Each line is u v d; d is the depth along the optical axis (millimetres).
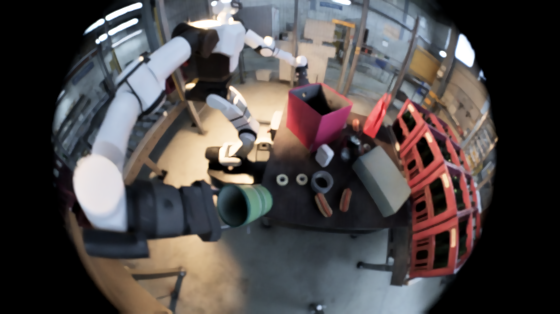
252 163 1333
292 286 792
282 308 648
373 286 648
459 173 296
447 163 331
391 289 542
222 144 1696
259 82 2689
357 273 788
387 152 816
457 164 332
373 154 683
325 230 914
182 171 1456
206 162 1537
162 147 1684
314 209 620
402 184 556
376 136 909
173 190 160
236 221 269
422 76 1333
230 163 1197
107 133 92
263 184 702
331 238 1043
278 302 691
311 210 618
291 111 796
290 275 859
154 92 204
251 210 240
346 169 746
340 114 669
